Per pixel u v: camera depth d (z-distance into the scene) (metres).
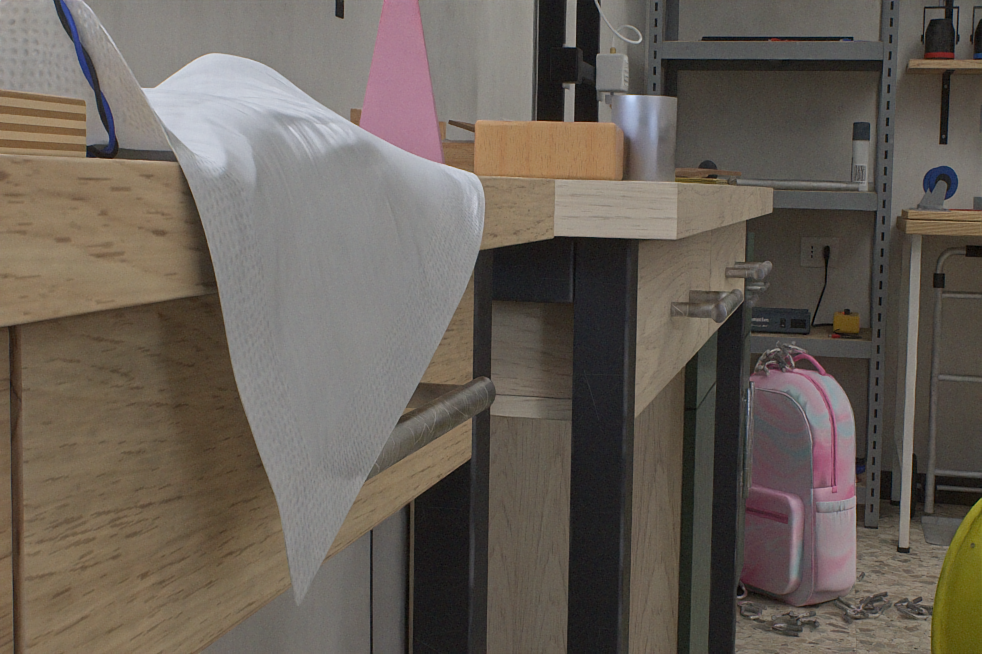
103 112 0.355
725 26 4.336
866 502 3.945
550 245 0.840
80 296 0.295
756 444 3.267
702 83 4.367
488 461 0.771
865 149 4.042
